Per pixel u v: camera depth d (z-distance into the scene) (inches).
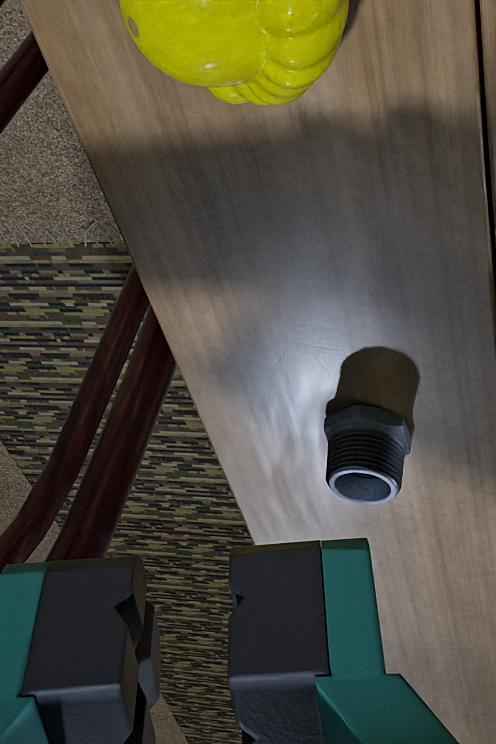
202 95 14.14
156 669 4.77
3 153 59.77
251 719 4.12
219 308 17.50
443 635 25.09
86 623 4.29
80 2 13.38
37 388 77.31
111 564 4.52
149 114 14.57
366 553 4.36
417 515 21.30
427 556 22.46
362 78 13.46
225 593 97.49
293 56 10.31
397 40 12.95
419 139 14.04
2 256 66.53
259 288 16.93
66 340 72.10
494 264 16.00
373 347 17.53
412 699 3.82
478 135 13.83
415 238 15.44
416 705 3.80
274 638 4.11
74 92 14.52
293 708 4.07
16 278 67.91
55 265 66.19
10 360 75.18
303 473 20.93
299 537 22.91
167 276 17.12
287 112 14.10
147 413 29.16
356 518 21.85
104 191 15.89
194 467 81.74
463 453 19.36
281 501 21.91
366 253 15.87
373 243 15.68
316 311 17.10
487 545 21.65
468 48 12.86
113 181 15.69
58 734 4.20
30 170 60.41
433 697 27.86
